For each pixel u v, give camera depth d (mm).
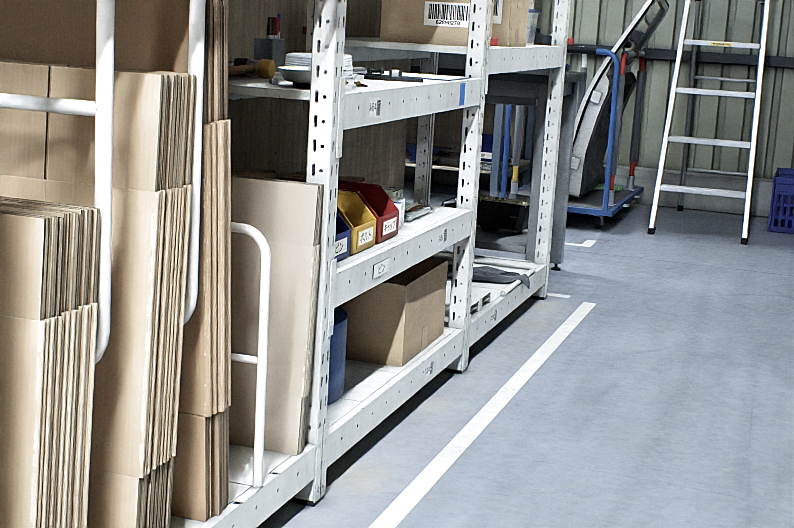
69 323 1734
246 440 2639
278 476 2497
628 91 7149
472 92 3531
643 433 3322
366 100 2726
